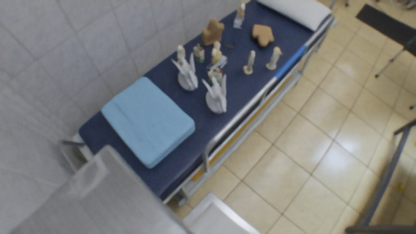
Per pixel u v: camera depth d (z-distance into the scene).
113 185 0.156
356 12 2.858
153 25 1.191
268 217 1.597
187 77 1.089
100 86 1.169
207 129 1.074
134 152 0.934
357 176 1.724
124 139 0.962
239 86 1.195
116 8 0.938
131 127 0.984
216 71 1.119
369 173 1.731
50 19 0.732
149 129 0.984
